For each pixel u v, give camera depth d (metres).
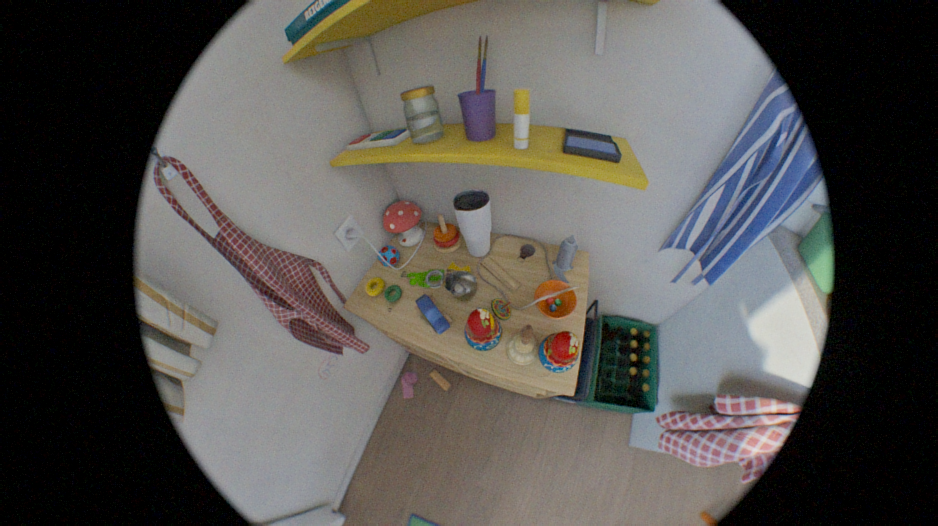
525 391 0.856
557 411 0.822
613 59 0.248
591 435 0.723
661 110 0.277
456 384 0.954
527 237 0.703
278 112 0.278
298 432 0.422
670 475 0.493
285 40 0.204
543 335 0.498
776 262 0.246
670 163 0.344
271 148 0.297
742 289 0.360
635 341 0.781
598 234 0.585
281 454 0.342
